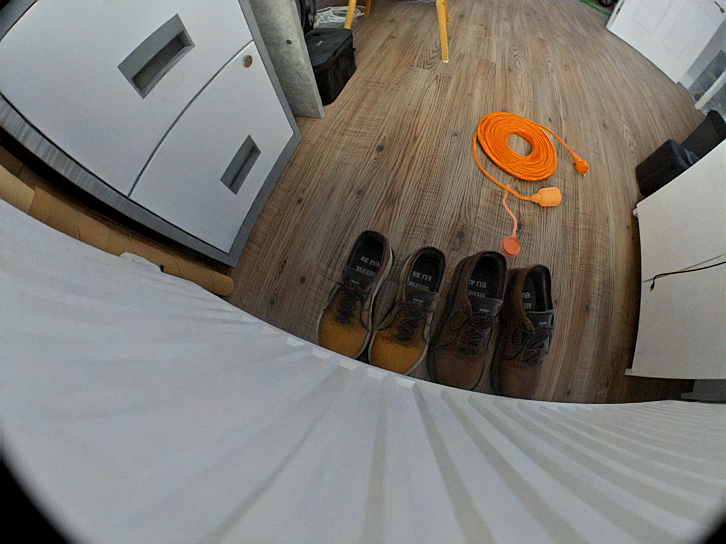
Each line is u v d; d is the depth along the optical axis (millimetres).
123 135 198
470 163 634
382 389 206
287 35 427
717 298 200
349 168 631
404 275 451
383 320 483
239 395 100
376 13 976
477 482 67
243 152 459
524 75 792
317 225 578
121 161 207
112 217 286
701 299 246
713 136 413
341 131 676
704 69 743
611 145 679
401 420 138
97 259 139
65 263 77
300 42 446
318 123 690
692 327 249
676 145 433
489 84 758
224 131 387
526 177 596
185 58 240
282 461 62
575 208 588
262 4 350
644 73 976
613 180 624
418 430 132
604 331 468
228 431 60
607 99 784
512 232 566
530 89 760
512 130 652
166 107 250
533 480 65
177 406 62
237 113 401
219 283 471
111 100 160
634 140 700
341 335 435
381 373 259
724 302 178
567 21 1119
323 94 673
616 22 1085
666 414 135
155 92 220
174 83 244
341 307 434
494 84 759
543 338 380
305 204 597
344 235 569
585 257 539
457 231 569
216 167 400
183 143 307
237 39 314
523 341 400
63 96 91
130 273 163
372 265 504
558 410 223
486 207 589
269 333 268
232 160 436
